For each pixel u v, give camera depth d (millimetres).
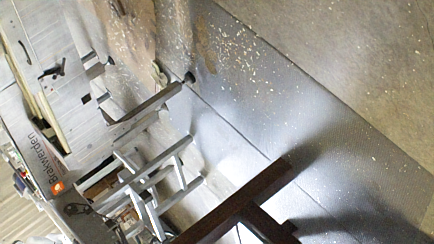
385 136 2343
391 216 2629
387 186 2522
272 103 2912
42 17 2640
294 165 3100
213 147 3845
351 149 2587
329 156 2769
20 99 3286
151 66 3890
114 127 3271
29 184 4505
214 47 3054
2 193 6639
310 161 2940
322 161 2847
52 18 2677
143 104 3377
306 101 2658
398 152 2326
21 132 3402
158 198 5237
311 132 2776
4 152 3847
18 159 3811
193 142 4078
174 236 4162
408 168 2330
